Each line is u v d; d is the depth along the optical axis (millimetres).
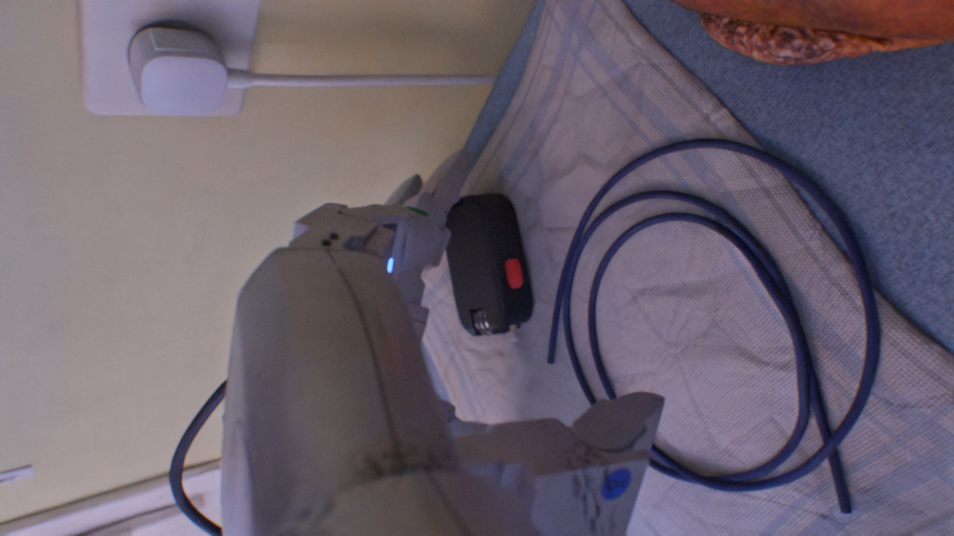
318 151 420
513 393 407
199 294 483
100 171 353
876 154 218
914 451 220
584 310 344
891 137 214
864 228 225
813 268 240
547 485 138
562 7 323
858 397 228
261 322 131
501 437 148
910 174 211
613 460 148
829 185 232
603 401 177
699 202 272
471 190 412
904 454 223
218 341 547
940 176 204
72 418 537
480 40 409
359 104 404
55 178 343
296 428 110
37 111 309
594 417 167
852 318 230
